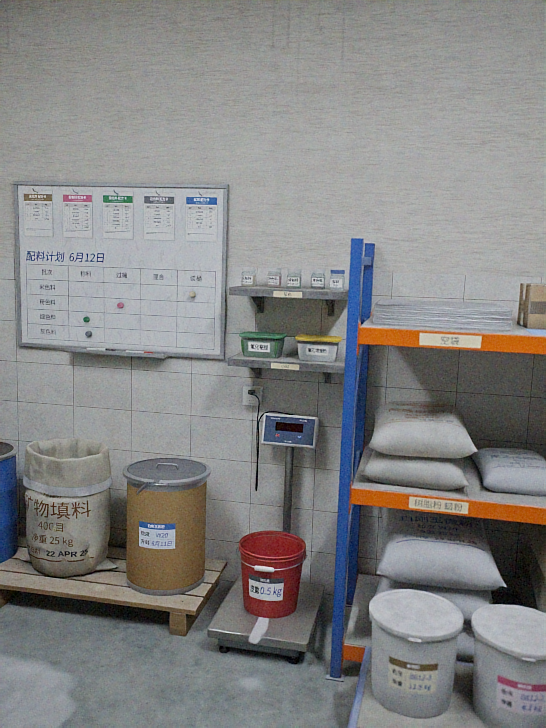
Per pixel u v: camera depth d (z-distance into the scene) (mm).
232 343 3191
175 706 2426
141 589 2963
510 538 3048
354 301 2400
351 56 2908
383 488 2500
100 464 3040
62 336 3352
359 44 2895
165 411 3309
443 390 3019
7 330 3425
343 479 2497
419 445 2472
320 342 3029
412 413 2679
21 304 3374
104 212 3216
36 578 3074
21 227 3317
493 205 2872
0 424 3507
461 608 2452
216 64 3030
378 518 3161
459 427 2504
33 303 3360
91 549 3081
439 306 2482
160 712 2392
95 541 3085
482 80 2816
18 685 2520
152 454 3354
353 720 2088
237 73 3017
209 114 3067
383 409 2800
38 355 3409
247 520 3298
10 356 3442
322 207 3019
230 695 2494
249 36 2984
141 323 3257
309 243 3053
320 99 2958
